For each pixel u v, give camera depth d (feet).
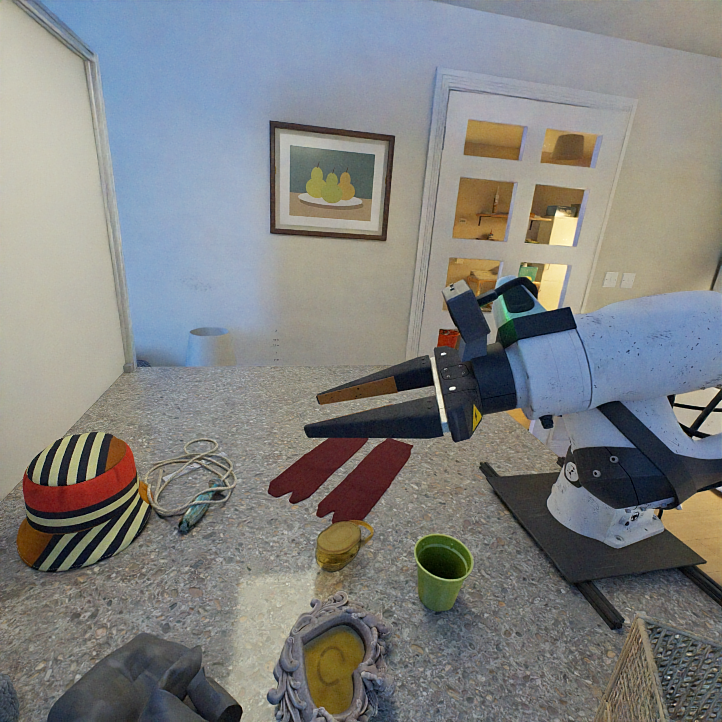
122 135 5.472
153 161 5.642
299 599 2.095
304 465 3.209
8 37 2.711
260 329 6.740
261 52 5.459
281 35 5.439
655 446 1.156
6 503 2.600
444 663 1.839
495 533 2.655
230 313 6.555
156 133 5.539
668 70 6.598
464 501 2.945
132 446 3.315
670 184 7.296
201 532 2.483
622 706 1.324
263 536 2.488
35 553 2.168
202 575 2.191
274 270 6.460
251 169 5.911
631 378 1.044
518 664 1.858
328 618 1.837
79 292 3.686
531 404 1.101
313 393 4.573
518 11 5.739
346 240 6.520
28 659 1.732
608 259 7.571
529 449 3.723
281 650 1.842
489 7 5.692
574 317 1.113
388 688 1.633
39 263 3.055
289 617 1.997
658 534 2.629
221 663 1.771
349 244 6.551
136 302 6.222
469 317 1.080
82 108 3.767
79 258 3.690
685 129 6.998
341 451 3.447
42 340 3.089
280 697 1.540
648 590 2.306
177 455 3.239
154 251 6.030
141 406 3.986
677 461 1.129
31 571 2.140
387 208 6.406
